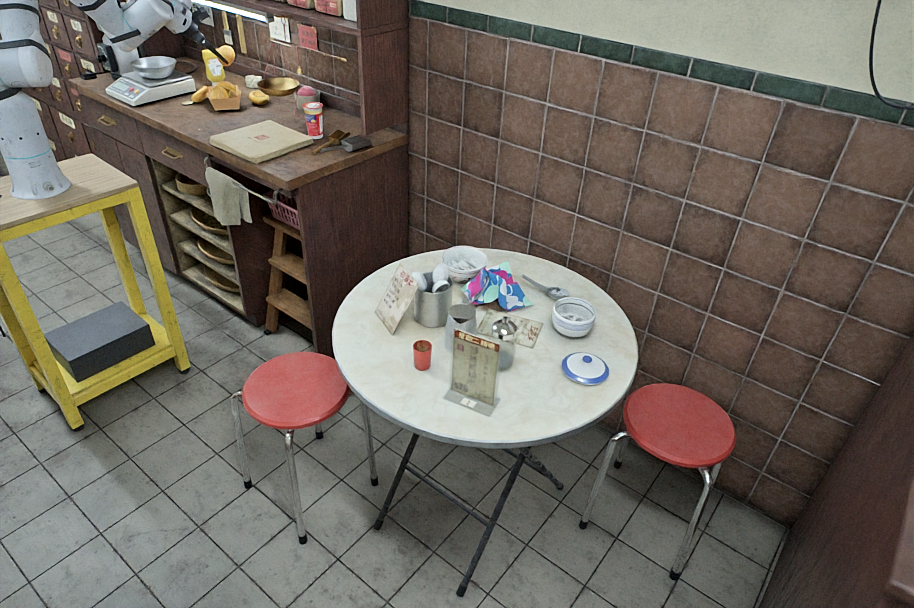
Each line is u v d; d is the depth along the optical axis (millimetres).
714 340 1804
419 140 2196
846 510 1163
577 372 1371
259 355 2497
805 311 1597
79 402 2098
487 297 1583
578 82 1712
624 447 2034
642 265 1844
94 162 2035
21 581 1704
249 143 2022
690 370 1903
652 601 1730
